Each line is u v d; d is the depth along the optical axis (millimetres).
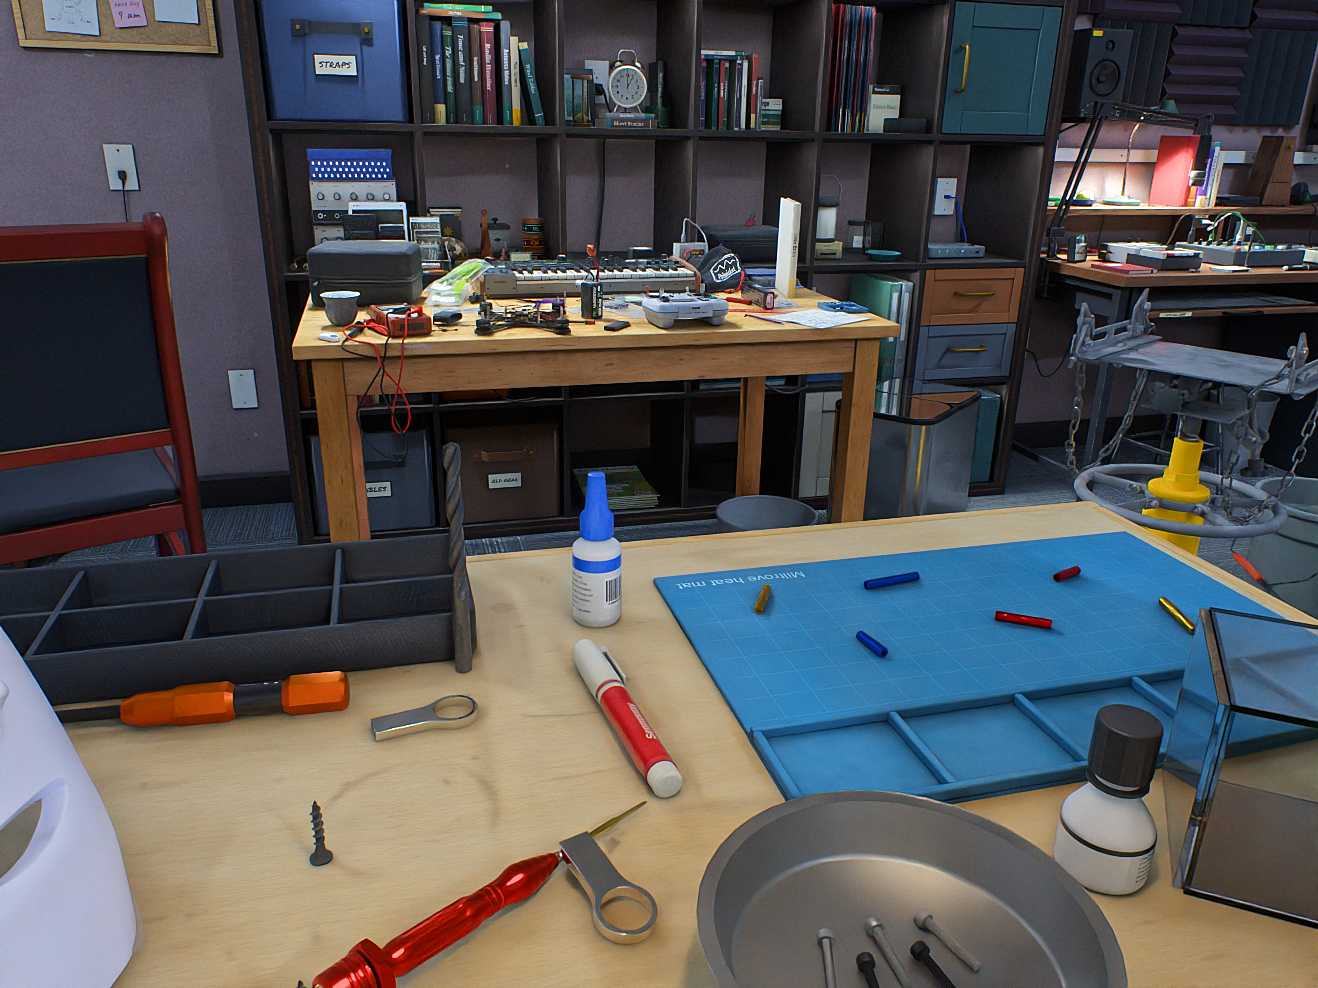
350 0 2285
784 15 2827
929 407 2486
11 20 2470
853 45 2633
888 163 3024
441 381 1881
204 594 495
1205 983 309
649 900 330
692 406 3312
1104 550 618
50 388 1657
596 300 2030
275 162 2447
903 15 2875
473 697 454
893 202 3013
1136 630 519
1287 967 315
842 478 2194
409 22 2326
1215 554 2813
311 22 2258
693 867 353
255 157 2335
